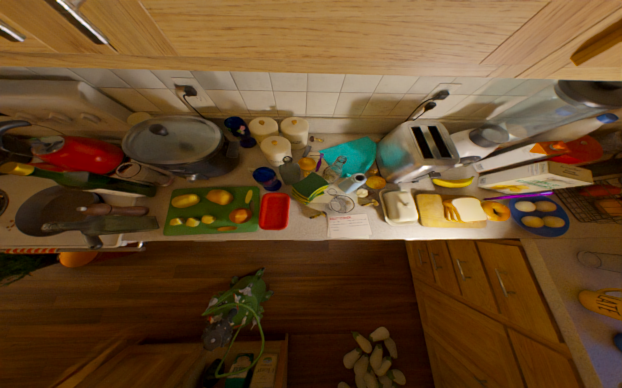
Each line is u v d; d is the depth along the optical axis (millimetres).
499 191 618
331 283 1282
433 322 1007
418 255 1080
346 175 574
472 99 524
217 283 1260
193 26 128
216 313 907
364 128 663
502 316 677
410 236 557
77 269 1266
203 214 553
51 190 541
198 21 124
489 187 609
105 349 1105
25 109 472
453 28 130
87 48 144
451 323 887
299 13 120
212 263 1308
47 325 1141
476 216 532
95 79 445
